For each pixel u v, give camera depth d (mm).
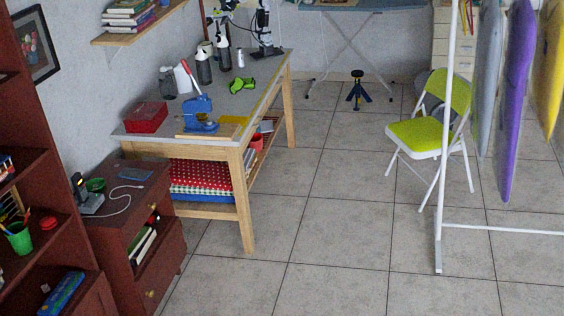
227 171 2864
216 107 2815
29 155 1739
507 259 2800
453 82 3101
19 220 1889
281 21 4660
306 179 3501
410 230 3026
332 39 4670
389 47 4626
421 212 3164
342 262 2820
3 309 1894
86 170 2423
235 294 2649
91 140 2453
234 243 2978
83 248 1996
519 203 3208
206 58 3001
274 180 3503
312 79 4847
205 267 2820
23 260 1708
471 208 3182
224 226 3109
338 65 4785
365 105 4407
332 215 3166
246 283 2711
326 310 2542
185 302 2614
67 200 1883
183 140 2537
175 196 2859
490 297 2580
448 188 3364
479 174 3487
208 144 2527
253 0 4150
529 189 3327
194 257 2890
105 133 2563
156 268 2421
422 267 2769
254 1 4153
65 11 2238
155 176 2396
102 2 2500
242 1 3102
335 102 4473
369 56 4696
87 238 1984
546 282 2652
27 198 1909
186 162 2935
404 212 3169
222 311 2557
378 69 4745
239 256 2885
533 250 2853
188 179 2806
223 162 3027
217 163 2926
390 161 3481
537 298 2565
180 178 2813
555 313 2483
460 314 2496
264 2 3272
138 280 2264
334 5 4179
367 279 2708
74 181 2124
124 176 2389
